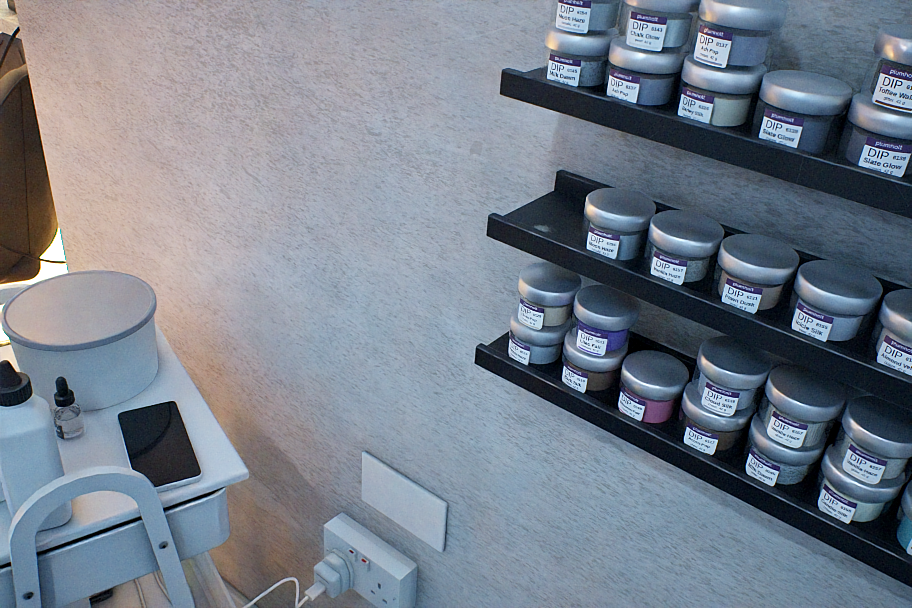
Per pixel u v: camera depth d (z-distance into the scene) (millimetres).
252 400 1281
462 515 1057
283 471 1302
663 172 707
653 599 900
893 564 584
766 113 540
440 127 843
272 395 1239
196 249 1221
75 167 1362
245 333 1222
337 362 1104
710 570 835
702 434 660
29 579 863
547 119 760
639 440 687
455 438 1009
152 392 1090
